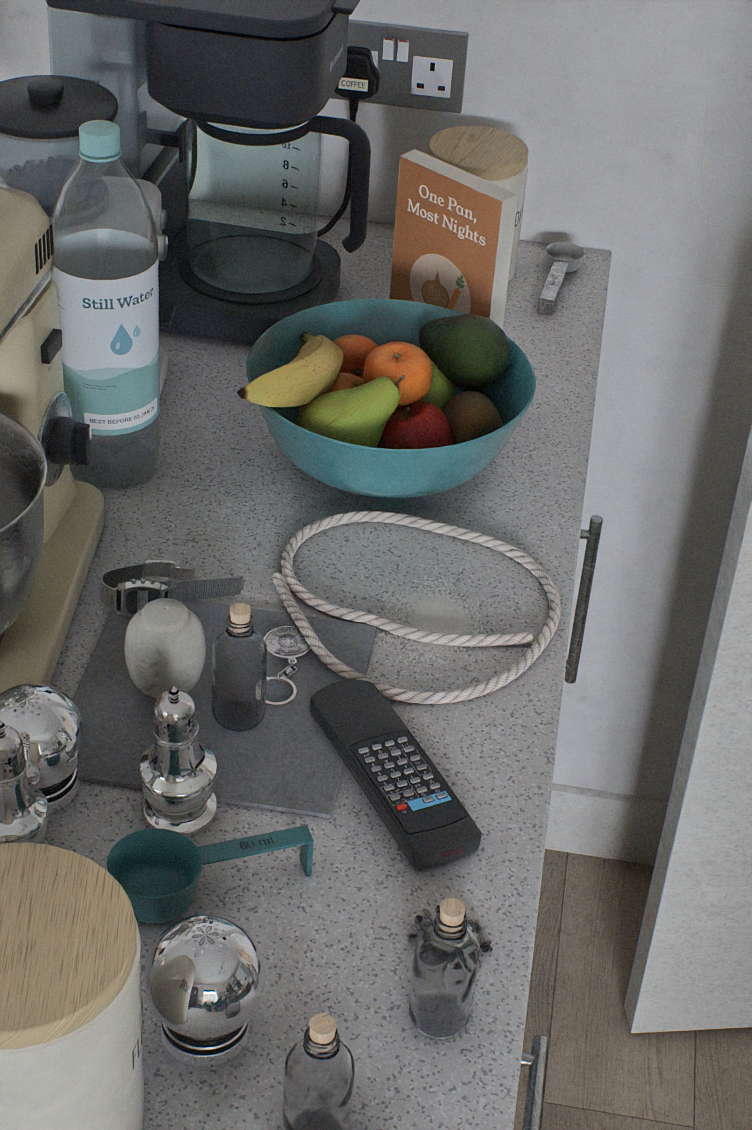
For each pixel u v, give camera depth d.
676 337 2.026
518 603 1.472
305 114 1.623
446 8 1.846
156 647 1.306
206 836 1.248
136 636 1.313
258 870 1.225
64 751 1.216
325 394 1.526
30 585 1.305
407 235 1.726
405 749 1.296
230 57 1.588
